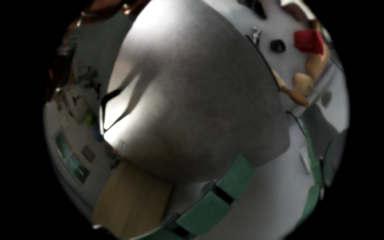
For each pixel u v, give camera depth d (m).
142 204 0.266
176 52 0.088
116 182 0.254
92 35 0.735
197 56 0.087
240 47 0.073
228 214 0.171
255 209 0.132
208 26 0.068
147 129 0.160
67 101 1.119
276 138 0.119
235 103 0.106
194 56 0.087
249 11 0.124
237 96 0.101
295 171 0.125
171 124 0.141
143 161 0.256
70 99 1.270
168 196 0.394
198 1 0.051
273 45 0.148
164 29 0.074
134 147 0.217
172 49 0.086
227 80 0.094
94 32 0.701
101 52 1.024
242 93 0.098
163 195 0.380
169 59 0.093
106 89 1.485
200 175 0.222
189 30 0.073
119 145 0.248
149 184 0.375
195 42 0.079
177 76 0.102
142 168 0.309
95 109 2.058
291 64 0.167
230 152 0.151
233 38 0.070
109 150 2.014
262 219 0.086
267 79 0.082
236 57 0.080
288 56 0.158
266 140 0.125
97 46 0.937
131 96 0.129
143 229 0.144
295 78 0.173
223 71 0.090
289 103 0.231
